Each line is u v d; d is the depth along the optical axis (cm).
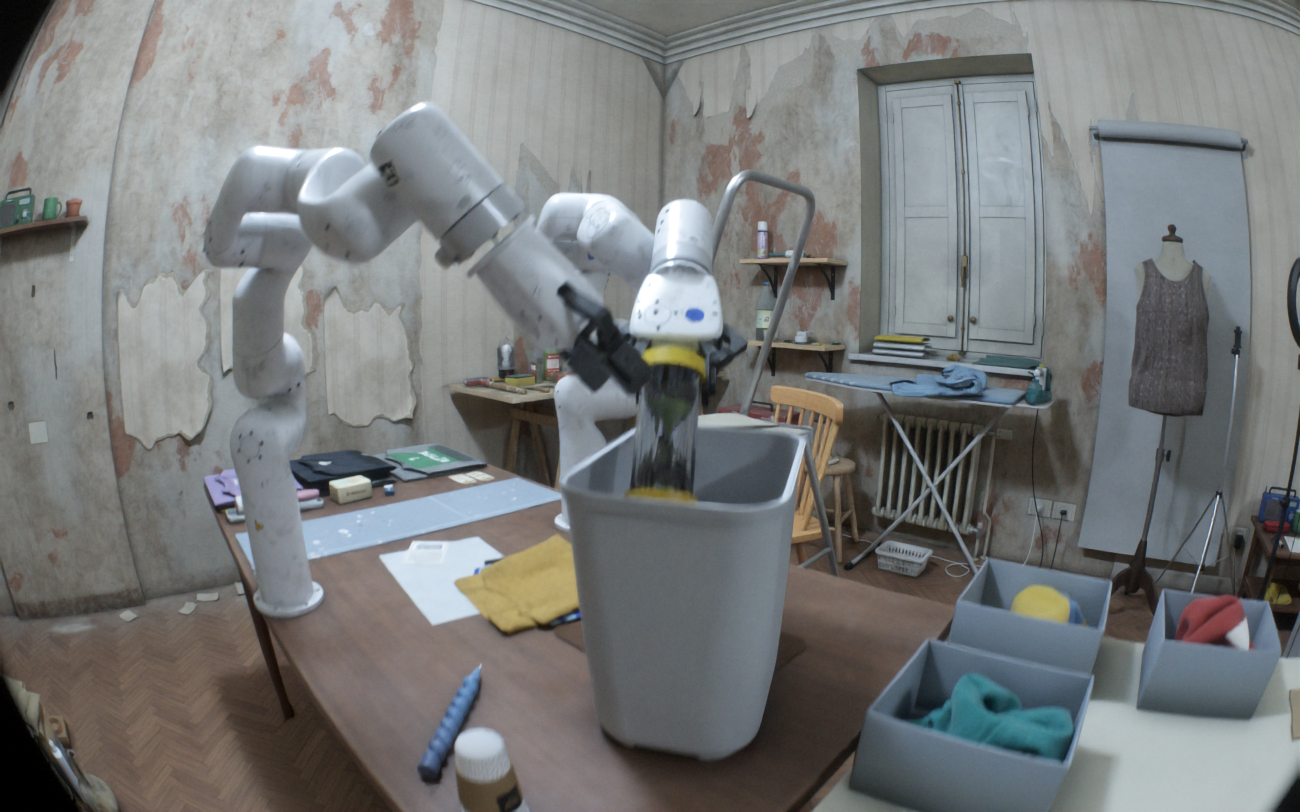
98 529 160.7
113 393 171.1
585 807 48.5
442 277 292.3
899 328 333.6
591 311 47.5
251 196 57.8
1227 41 160.0
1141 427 225.3
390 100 254.6
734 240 369.5
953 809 43.1
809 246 336.9
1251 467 186.4
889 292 337.3
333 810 108.3
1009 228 285.8
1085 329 243.1
